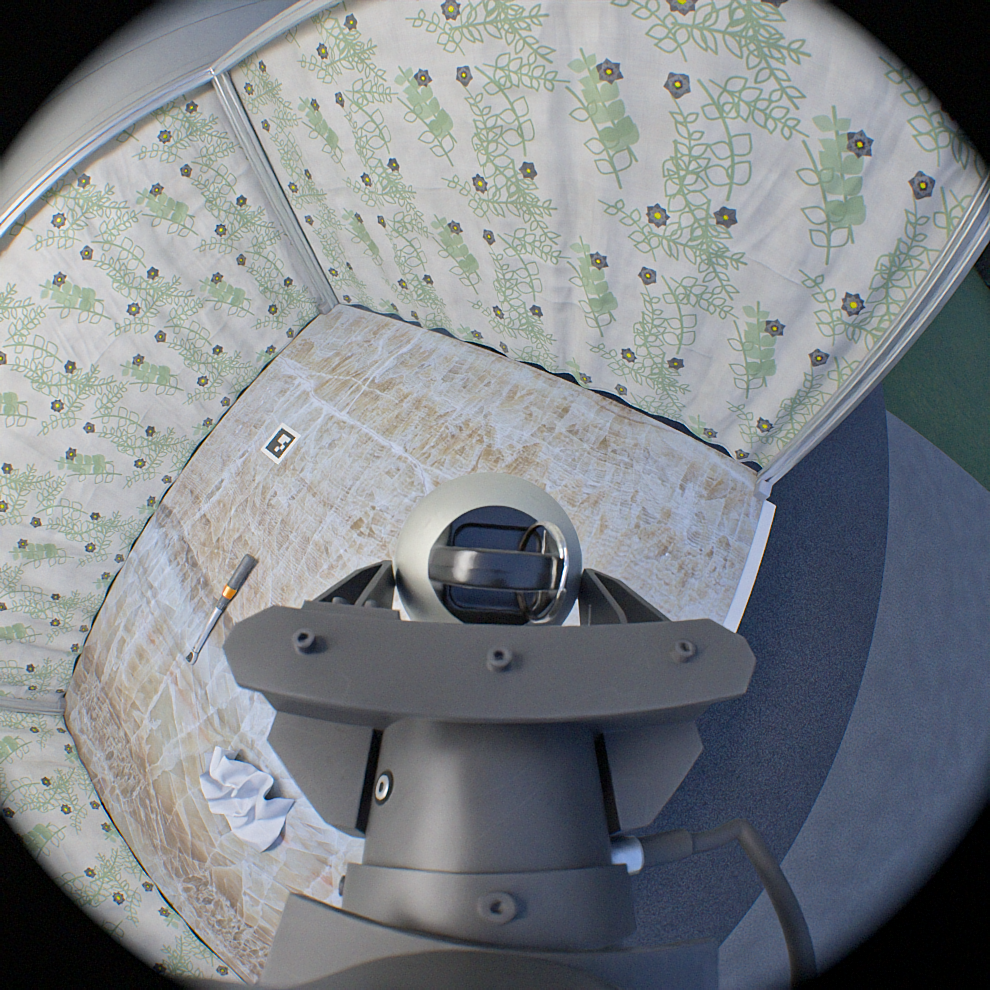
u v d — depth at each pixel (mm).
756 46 139
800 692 1055
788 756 951
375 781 67
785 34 110
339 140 492
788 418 516
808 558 1279
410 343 905
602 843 52
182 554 727
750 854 53
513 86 310
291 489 761
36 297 326
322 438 809
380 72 338
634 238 439
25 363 354
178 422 789
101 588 693
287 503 747
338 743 72
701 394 616
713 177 298
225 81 370
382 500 720
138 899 266
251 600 659
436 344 890
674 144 290
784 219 287
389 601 135
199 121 412
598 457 704
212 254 648
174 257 572
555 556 84
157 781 481
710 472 661
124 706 563
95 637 650
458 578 80
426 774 59
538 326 715
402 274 794
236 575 656
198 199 534
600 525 647
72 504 562
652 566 603
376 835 52
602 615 116
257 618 66
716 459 670
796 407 486
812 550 1289
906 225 176
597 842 51
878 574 1168
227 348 822
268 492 766
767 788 913
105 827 375
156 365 660
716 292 435
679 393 648
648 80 236
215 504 775
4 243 206
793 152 216
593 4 174
